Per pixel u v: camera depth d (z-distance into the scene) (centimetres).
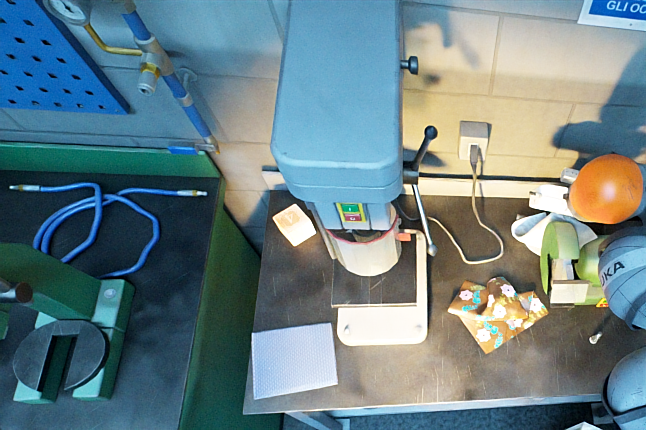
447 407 174.0
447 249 128.0
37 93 91.3
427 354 116.4
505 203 136.8
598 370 123.1
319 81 60.3
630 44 95.2
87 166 110.3
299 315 114.2
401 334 113.5
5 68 85.8
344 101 59.9
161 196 113.6
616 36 93.2
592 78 102.6
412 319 115.4
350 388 110.2
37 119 100.2
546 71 99.7
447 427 192.5
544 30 90.5
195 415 111.9
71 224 107.4
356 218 69.8
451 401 113.3
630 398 70.5
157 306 104.3
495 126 113.9
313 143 56.8
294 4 64.2
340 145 57.4
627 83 104.8
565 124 115.3
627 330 129.0
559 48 94.6
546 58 96.6
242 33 85.8
